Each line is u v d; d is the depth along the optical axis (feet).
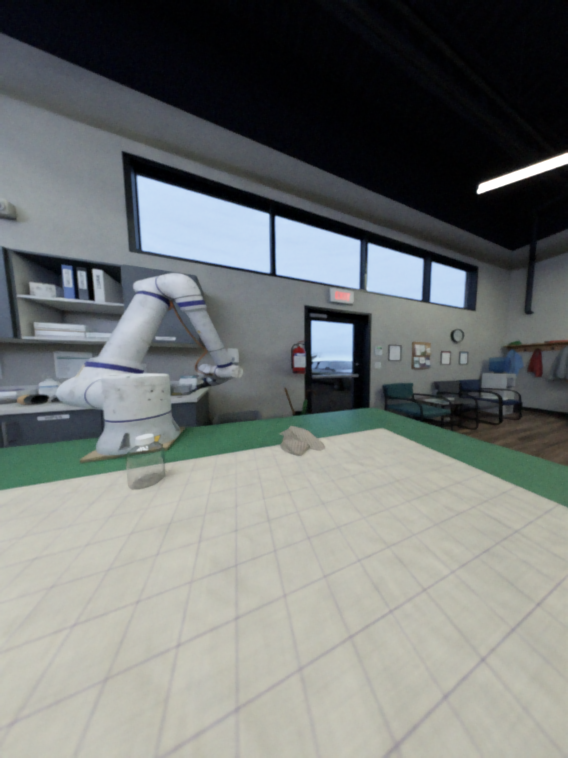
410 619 0.571
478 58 6.116
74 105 4.356
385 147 7.588
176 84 5.012
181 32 4.974
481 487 1.181
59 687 0.453
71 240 4.492
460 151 8.876
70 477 1.305
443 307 9.553
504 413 10.116
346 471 1.363
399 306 8.458
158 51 4.832
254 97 5.719
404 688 0.450
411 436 2.025
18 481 1.262
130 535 0.857
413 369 9.069
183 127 5.132
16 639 0.533
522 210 11.090
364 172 7.311
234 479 1.273
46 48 4.141
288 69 6.021
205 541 0.826
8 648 0.516
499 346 11.731
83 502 1.064
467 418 9.531
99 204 4.627
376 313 8.008
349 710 0.422
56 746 0.383
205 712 0.420
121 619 0.574
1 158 4.019
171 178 5.305
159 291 2.400
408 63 5.359
